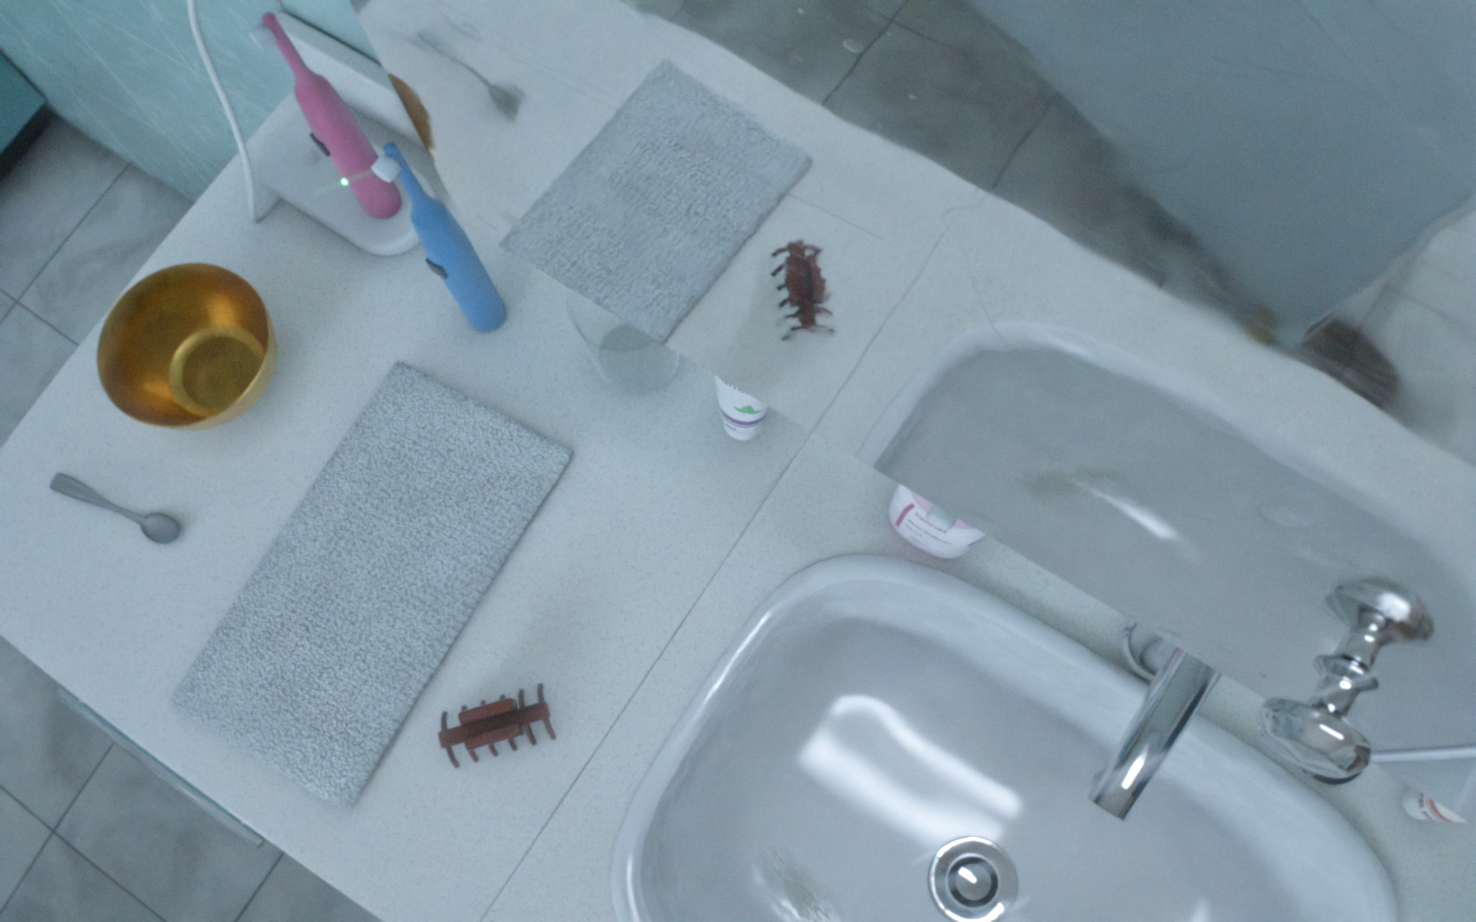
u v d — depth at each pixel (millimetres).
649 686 744
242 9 841
